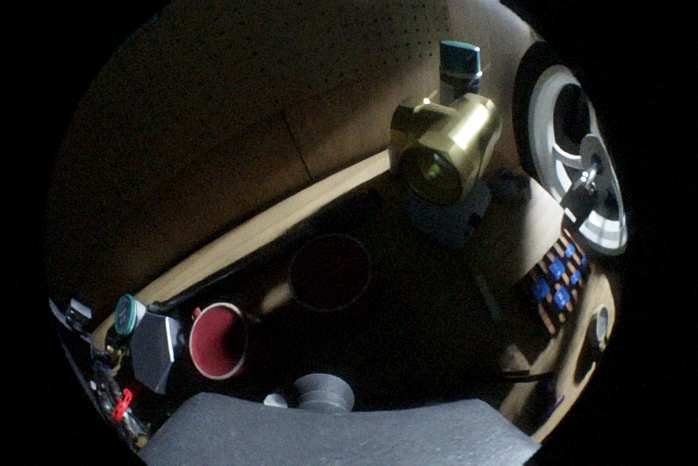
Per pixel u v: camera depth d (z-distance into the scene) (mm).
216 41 168
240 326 194
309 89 273
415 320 249
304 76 255
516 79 323
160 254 378
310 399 61
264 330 221
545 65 193
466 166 158
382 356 237
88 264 279
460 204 226
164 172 262
